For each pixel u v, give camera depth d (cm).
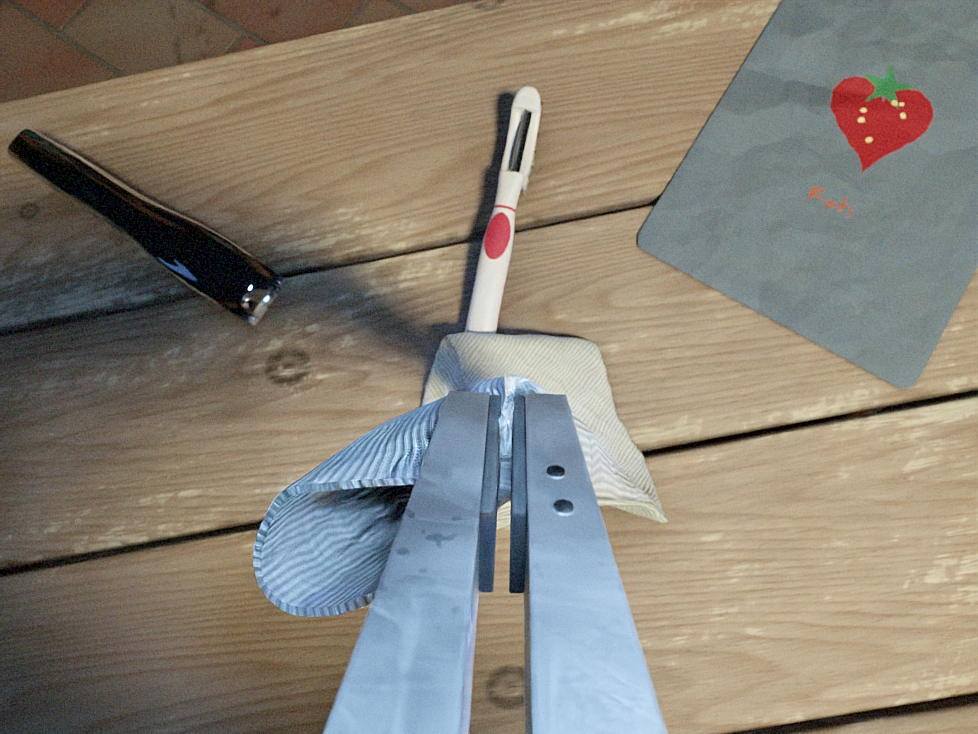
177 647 34.7
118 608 35.4
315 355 37.6
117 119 42.2
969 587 32.1
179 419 37.4
